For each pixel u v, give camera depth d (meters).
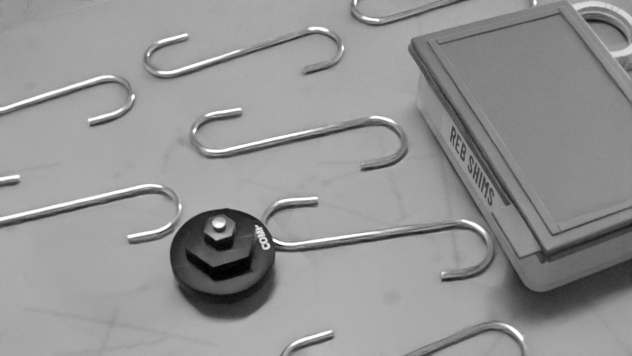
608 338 0.494
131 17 0.642
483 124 0.516
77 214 0.541
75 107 0.591
